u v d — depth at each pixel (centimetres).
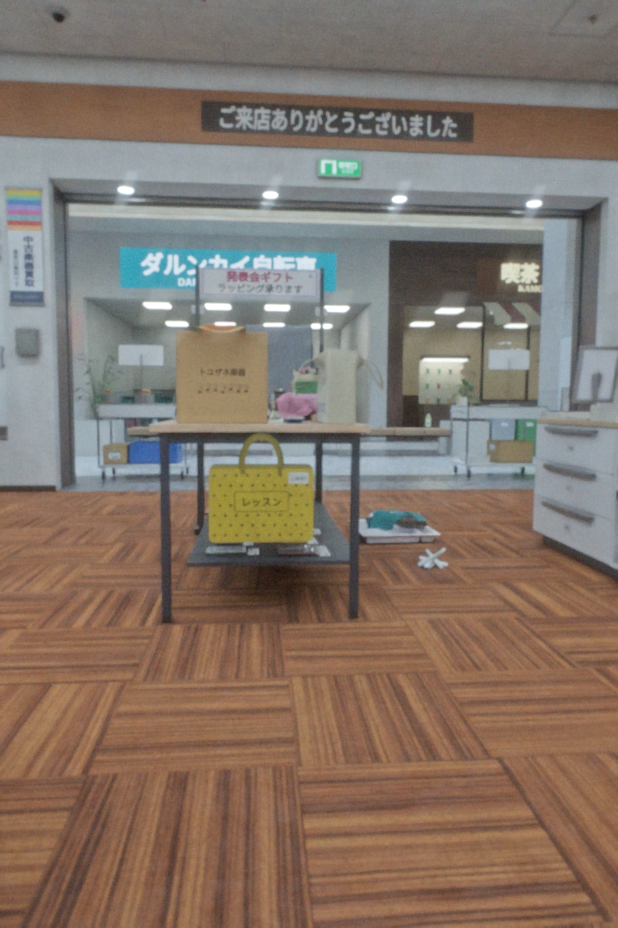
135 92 529.9
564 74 550.5
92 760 139.2
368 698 169.2
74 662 191.4
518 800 126.1
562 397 728.4
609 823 119.3
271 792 128.2
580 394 374.3
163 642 207.8
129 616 232.7
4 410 549.4
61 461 568.1
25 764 137.5
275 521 216.5
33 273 536.3
